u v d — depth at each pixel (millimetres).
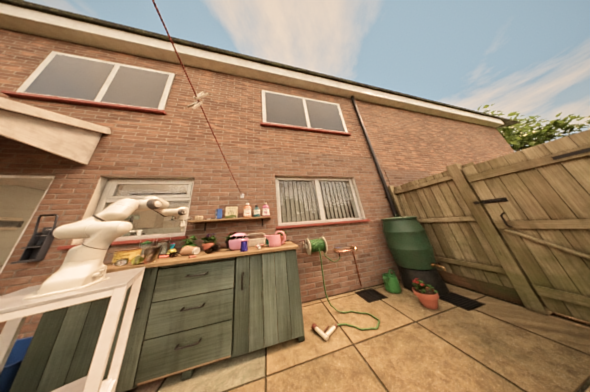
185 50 2298
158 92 2071
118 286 594
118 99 1877
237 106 2382
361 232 2077
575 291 1001
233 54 2501
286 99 2731
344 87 3112
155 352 829
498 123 4794
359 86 3298
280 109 2585
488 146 4307
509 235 1266
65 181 1434
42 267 1184
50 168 1443
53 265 1202
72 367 740
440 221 1782
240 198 1813
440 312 1238
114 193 1576
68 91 1752
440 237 1827
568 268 1021
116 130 1744
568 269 1022
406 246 1682
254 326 983
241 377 823
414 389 700
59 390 598
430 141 3550
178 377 853
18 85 1657
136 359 802
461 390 681
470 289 1589
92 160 1561
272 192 1956
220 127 2141
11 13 1768
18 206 2164
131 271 820
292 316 1059
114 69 2032
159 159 1746
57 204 1355
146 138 1800
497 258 1377
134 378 777
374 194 2417
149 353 822
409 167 2940
